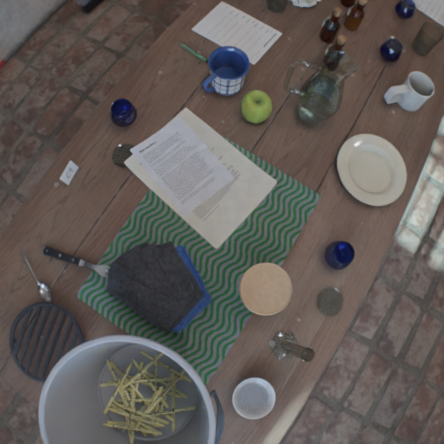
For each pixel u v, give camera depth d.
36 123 1.686
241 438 0.724
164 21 1.858
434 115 0.926
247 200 0.841
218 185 0.845
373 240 0.835
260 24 0.962
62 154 0.850
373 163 0.874
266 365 0.763
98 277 0.788
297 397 0.749
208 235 0.819
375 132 0.901
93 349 0.568
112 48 1.803
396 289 1.581
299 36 0.960
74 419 0.592
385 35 0.983
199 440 0.566
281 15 0.976
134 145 0.862
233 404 0.717
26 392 0.722
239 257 0.812
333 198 0.854
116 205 0.827
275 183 0.840
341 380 1.480
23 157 1.643
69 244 0.802
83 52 1.791
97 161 0.849
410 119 0.917
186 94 0.899
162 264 0.752
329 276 0.812
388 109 0.920
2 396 1.393
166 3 1.888
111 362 0.727
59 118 1.696
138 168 0.844
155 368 0.740
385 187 0.861
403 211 0.855
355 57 0.954
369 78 0.940
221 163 0.857
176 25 0.950
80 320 0.766
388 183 0.864
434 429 1.434
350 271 0.816
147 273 0.740
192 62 0.922
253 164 0.862
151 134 0.870
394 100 0.901
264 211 0.838
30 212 0.814
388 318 1.550
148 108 0.886
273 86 0.916
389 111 0.918
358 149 0.875
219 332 0.774
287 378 0.758
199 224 0.824
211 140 0.871
